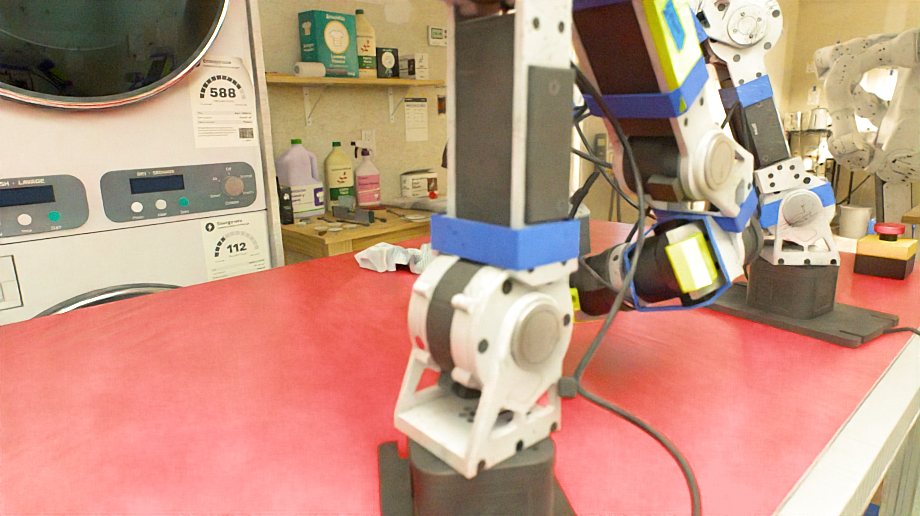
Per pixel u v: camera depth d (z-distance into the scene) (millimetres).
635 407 546
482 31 324
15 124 993
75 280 1092
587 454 474
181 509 421
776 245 723
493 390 321
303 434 516
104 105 1038
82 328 801
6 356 711
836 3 5439
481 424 320
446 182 2830
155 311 864
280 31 2144
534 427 349
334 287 958
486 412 320
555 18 312
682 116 408
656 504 412
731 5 667
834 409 532
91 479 460
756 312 756
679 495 421
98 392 609
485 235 332
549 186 325
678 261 428
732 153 442
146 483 453
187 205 1204
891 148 2319
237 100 1244
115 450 500
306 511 415
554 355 345
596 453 475
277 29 2135
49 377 648
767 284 750
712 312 791
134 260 1157
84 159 1071
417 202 2254
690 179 429
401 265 1086
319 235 1833
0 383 637
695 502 314
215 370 654
